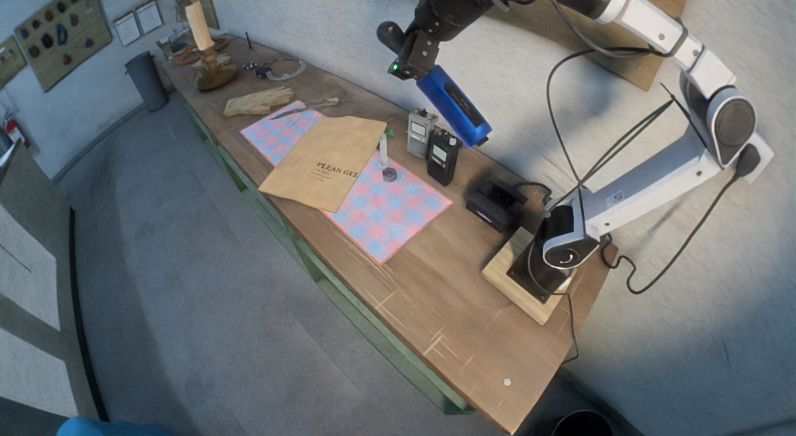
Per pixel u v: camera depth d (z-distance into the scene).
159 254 1.370
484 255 0.540
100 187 1.705
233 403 0.995
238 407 0.988
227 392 1.017
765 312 0.281
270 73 0.931
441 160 0.585
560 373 1.057
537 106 0.535
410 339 0.453
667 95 0.320
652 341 0.610
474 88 0.621
